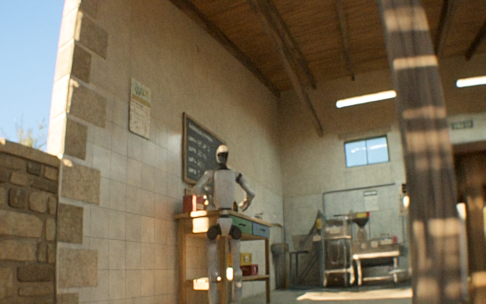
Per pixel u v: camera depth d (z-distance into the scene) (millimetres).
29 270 1848
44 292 1939
